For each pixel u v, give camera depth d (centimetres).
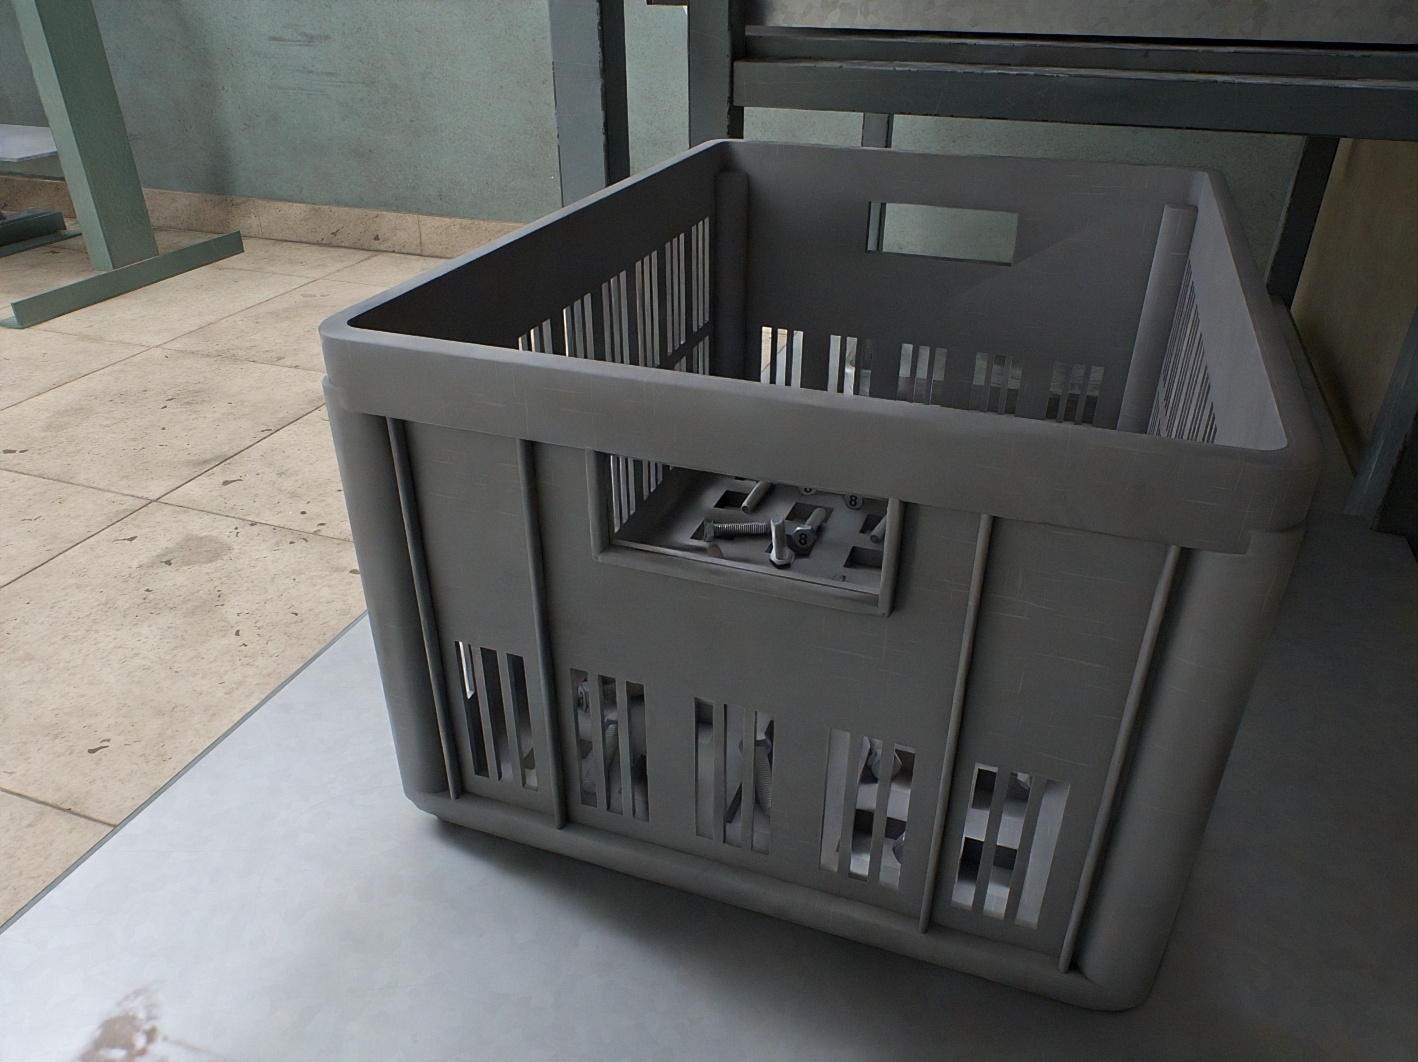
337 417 34.2
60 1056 34.9
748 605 32.9
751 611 33.0
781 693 34.1
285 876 41.6
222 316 176.1
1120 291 60.7
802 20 76.7
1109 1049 35.2
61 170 178.6
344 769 46.9
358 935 39.1
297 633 95.7
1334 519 67.5
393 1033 35.6
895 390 68.5
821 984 37.3
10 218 220.3
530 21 179.3
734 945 38.8
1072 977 34.9
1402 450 63.3
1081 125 157.9
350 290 189.2
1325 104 64.0
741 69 74.9
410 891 40.9
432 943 38.8
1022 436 26.4
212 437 133.3
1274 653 54.8
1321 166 119.0
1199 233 53.5
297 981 37.4
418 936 39.1
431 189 201.7
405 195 204.3
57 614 98.4
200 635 95.4
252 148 211.4
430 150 197.8
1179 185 57.1
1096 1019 36.1
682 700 35.8
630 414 30.2
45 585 102.8
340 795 45.5
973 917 36.0
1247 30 67.7
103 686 88.9
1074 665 29.9
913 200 62.3
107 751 81.8
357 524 36.3
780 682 33.9
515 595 36.2
